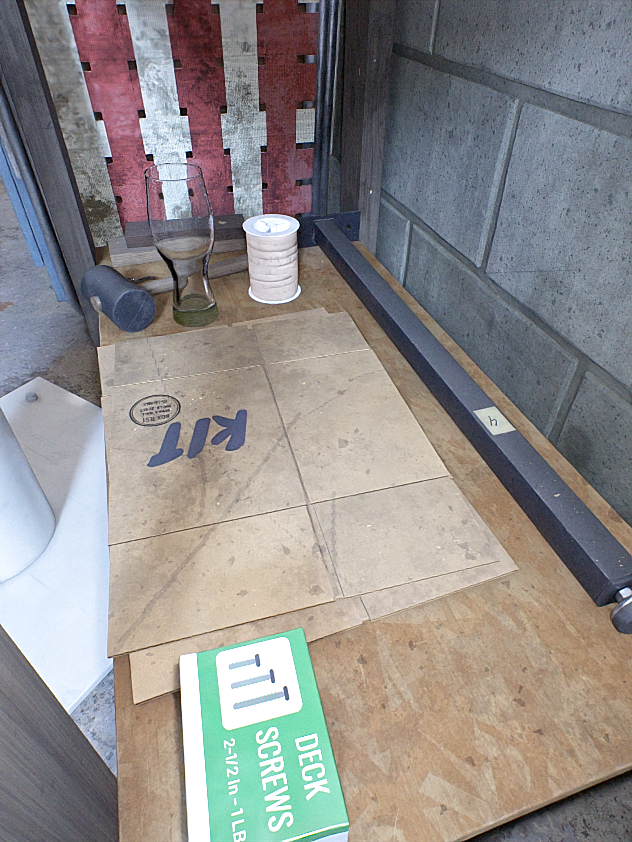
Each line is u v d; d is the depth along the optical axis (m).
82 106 0.835
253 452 0.511
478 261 0.694
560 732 0.346
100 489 0.793
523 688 0.365
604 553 0.405
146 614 0.387
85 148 0.877
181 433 0.530
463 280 0.734
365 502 0.465
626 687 0.367
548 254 0.569
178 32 0.805
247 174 0.986
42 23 0.753
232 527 0.445
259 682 0.298
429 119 0.736
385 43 0.760
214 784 0.263
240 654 0.310
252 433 0.531
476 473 0.514
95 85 0.821
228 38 0.829
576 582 0.426
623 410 0.516
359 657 0.380
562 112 0.522
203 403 0.565
